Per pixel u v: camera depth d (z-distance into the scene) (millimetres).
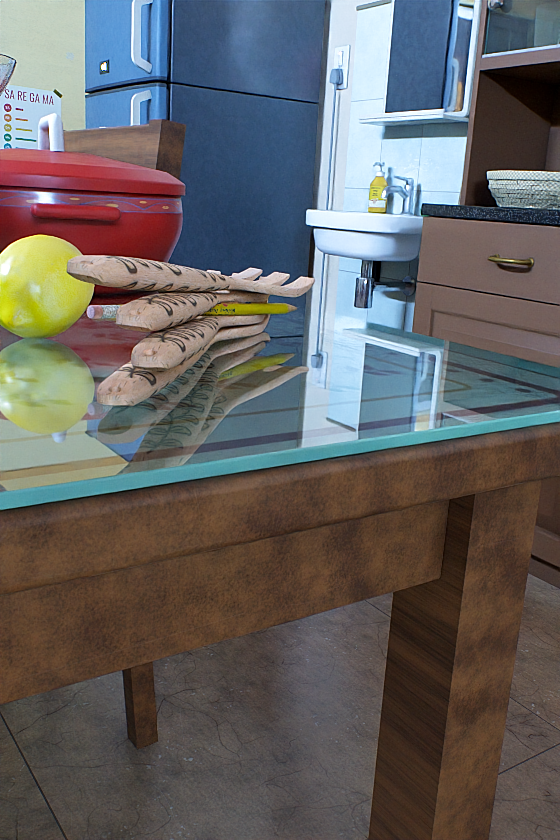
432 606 486
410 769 518
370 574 442
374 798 553
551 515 1851
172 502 284
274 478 308
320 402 416
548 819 1191
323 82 3070
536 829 1171
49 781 1207
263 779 1238
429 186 2661
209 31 2746
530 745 1354
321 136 3113
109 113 2999
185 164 2816
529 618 1777
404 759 522
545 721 1421
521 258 1848
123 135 1161
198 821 1147
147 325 344
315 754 1300
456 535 463
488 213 1911
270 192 3032
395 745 528
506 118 2149
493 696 507
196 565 376
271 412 391
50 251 481
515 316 1878
